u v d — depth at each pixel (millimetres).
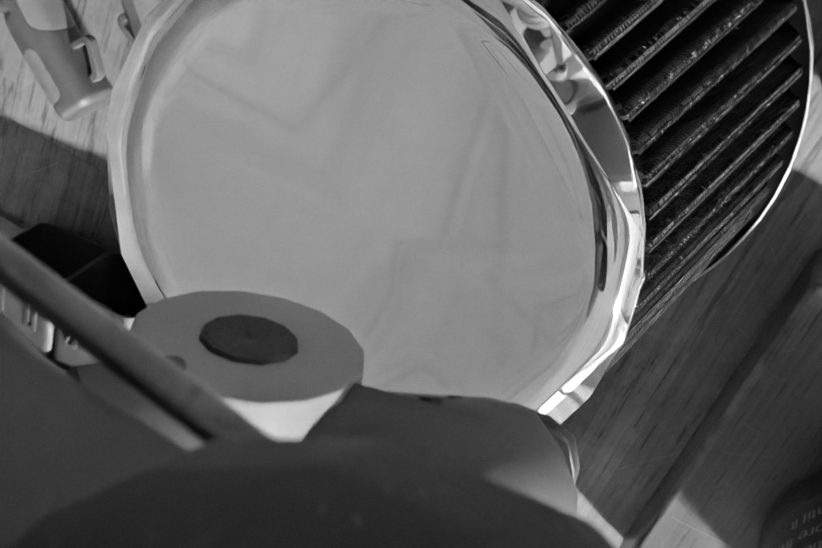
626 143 203
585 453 404
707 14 264
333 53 216
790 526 326
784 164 310
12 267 58
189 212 242
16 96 434
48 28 385
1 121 441
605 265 212
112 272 439
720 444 350
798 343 329
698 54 238
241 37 221
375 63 213
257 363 119
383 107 216
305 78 220
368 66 214
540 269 217
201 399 53
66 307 57
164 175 240
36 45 386
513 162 211
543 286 219
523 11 199
